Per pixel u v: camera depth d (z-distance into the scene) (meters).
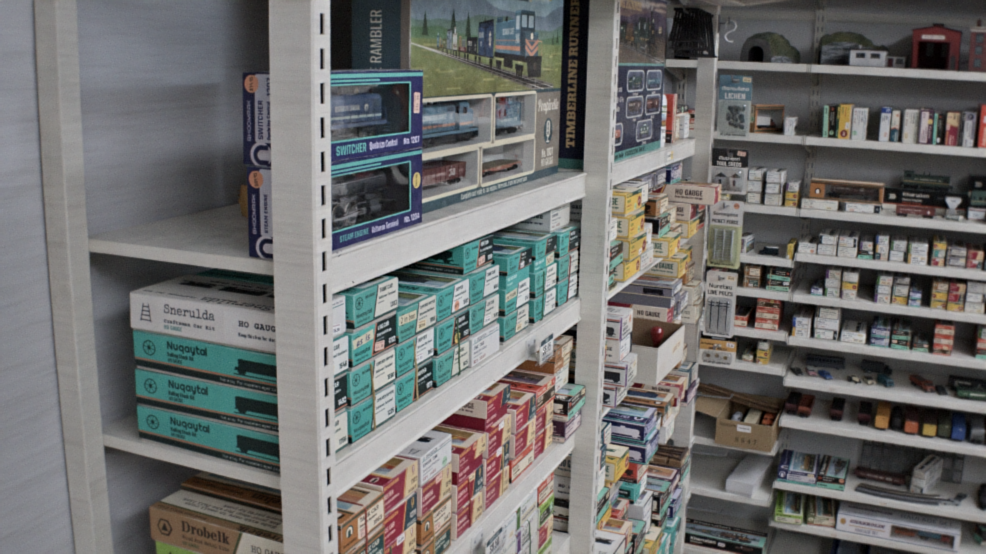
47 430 0.930
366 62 1.043
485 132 1.243
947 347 2.704
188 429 0.912
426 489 1.111
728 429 2.927
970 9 2.733
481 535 1.262
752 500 2.968
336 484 0.918
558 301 1.479
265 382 0.861
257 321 0.854
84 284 0.914
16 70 0.851
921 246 2.685
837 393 3.102
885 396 2.787
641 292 2.036
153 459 1.077
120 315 1.009
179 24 1.041
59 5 0.846
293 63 0.754
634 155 1.789
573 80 1.528
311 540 0.838
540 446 1.475
